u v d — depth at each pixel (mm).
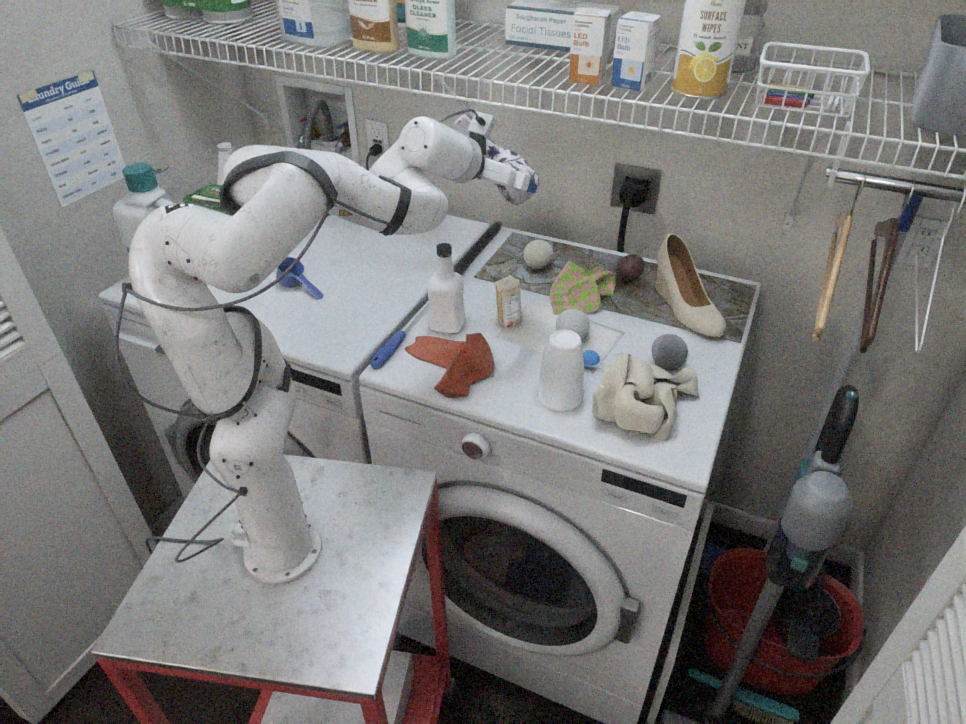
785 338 1827
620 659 1580
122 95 1715
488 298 1587
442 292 1415
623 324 1511
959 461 1544
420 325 1507
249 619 1070
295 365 1442
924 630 900
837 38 1396
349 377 1390
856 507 2049
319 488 1272
